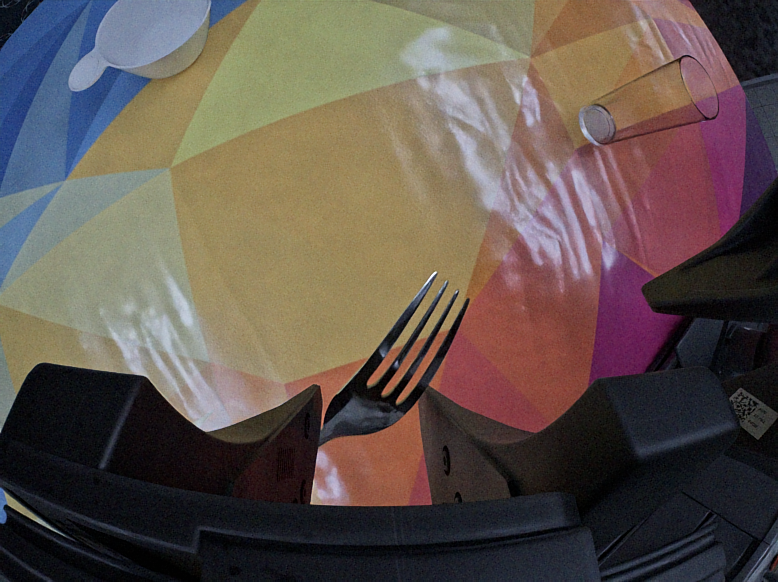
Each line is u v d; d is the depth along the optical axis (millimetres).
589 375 397
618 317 397
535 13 344
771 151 1391
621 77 371
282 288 332
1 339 276
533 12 344
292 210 326
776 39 630
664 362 396
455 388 369
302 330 338
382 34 321
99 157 286
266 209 322
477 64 340
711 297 69
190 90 296
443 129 341
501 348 373
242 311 327
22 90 247
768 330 324
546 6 345
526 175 360
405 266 348
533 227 366
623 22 366
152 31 268
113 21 216
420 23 325
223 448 54
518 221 363
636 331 405
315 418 129
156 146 297
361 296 344
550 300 378
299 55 310
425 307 355
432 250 351
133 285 306
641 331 406
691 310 75
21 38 229
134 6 225
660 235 399
